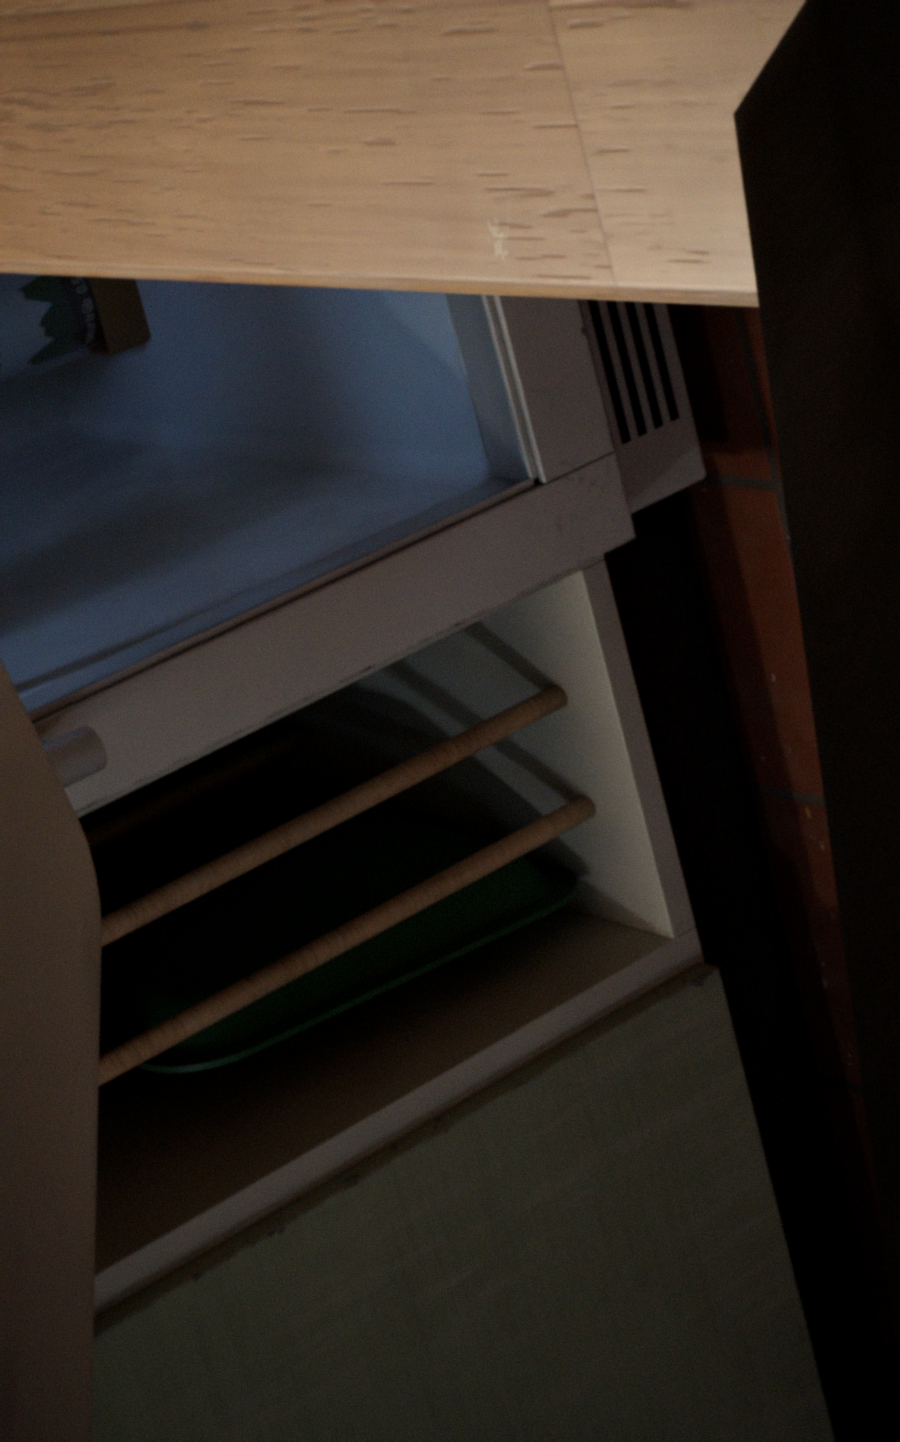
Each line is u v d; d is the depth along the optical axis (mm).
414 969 1830
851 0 59
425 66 438
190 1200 1720
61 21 509
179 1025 1732
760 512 1846
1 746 71
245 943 1849
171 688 1587
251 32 468
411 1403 1780
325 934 1790
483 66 428
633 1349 1872
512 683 1899
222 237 497
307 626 1630
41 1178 68
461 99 434
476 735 1825
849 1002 1970
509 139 430
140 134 504
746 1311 1922
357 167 460
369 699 2038
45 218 539
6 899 70
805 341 53
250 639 1611
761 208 57
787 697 1896
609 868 1897
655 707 1908
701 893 1949
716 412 1841
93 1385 1656
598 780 1869
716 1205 1896
